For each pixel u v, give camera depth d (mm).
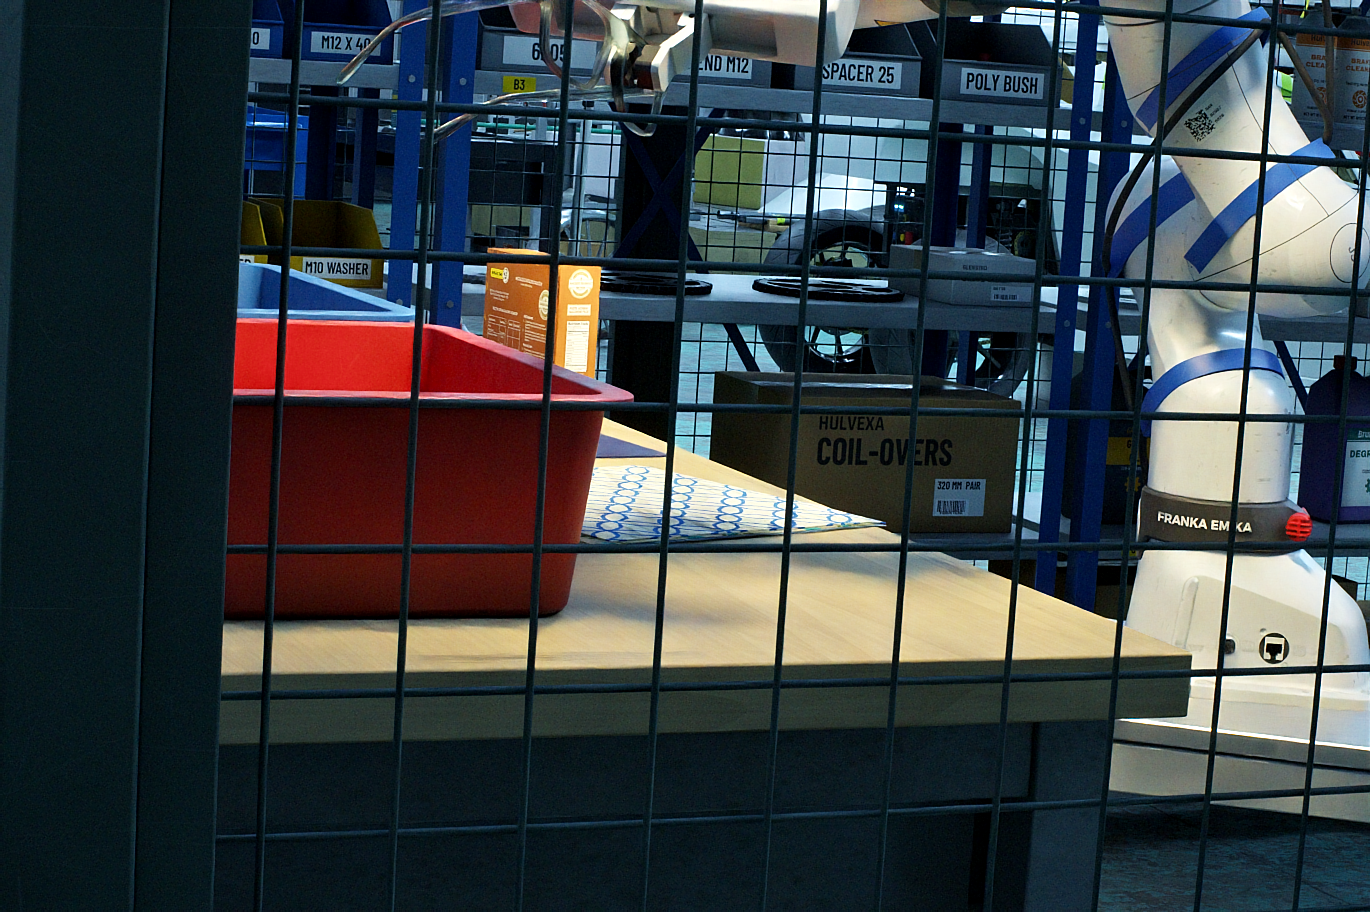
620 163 4839
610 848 1651
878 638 1661
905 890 1730
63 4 960
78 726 997
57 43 961
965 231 10124
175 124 991
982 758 1678
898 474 4616
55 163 966
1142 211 2333
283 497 1572
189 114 992
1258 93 2232
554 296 1068
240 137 1000
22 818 993
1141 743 2194
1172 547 1192
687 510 2030
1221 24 1167
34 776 993
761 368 11559
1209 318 2329
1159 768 2187
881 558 1920
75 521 986
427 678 1501
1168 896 4607
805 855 1700
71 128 967
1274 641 2289
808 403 4537
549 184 8001
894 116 4467
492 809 1563
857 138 10252
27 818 994
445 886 1614
